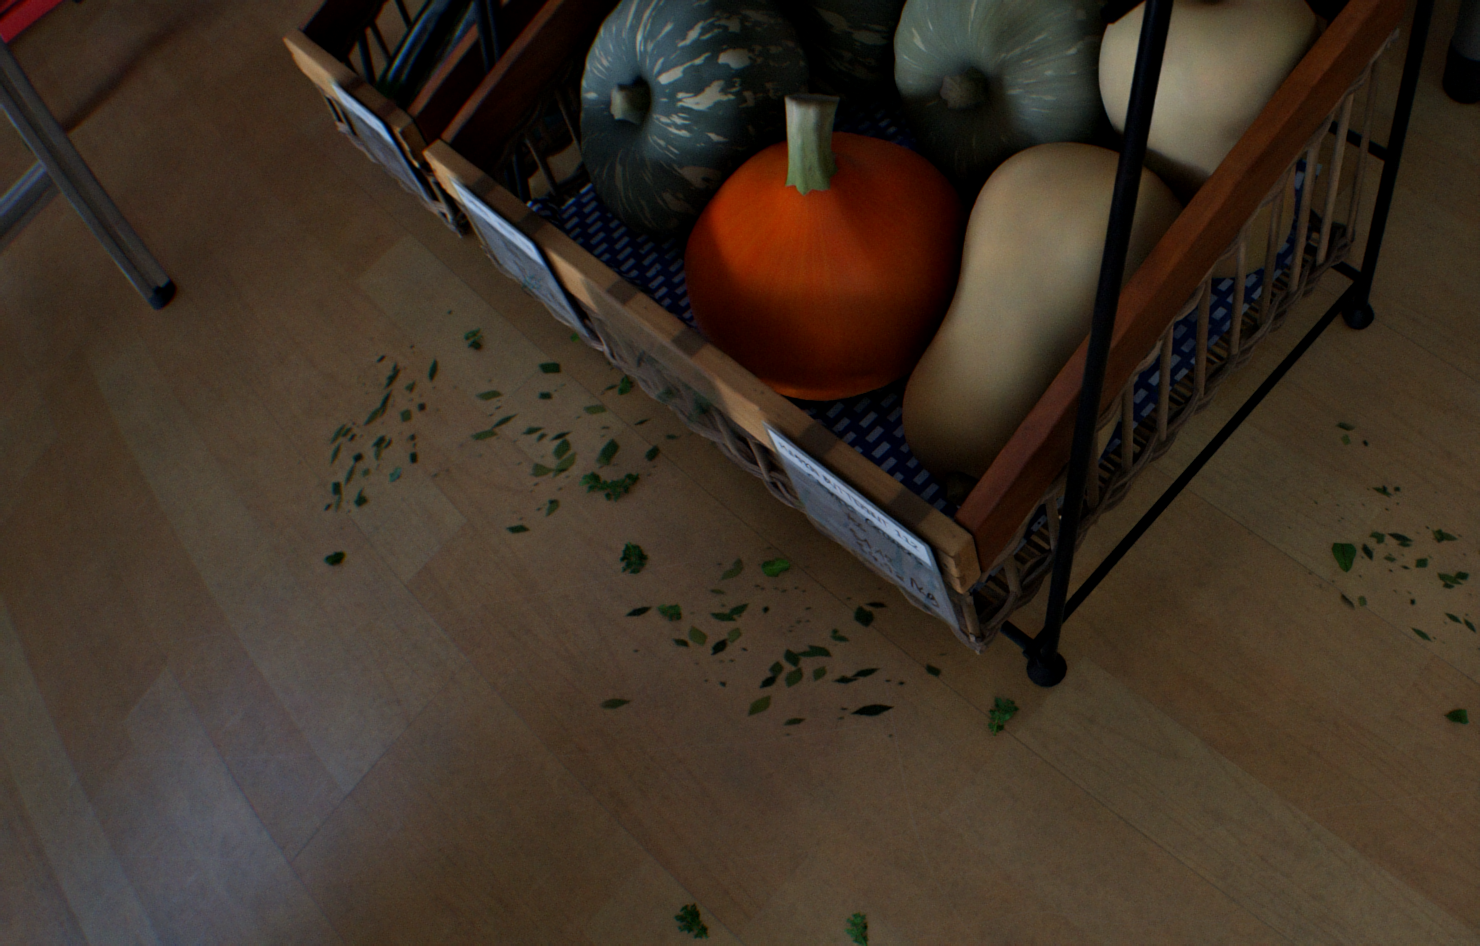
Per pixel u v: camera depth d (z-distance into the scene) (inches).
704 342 24.48
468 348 34.00
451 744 28.07
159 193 38.83
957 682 29.02
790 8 30.36
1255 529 30.92
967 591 23.87
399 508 31.35
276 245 36.71
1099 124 27.58
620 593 30.10
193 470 32.13
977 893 26.65
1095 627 29.68
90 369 34.45
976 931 26.24
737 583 30.24
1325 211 28.96
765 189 25.84
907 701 28.79
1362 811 27.50
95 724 27.88
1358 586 30.17
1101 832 27.32
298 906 25.82
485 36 28.43
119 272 36.78
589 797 27.53
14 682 28.40
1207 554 30.60
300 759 27.71
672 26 26.91
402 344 34.18
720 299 26.14
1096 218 24.55
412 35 33.46
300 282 35.73
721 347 26.80
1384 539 30.78
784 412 23.62
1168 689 28.93
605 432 32.43
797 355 26.20
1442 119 38.13
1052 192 24.71
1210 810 27.55
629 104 27.98
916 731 28.44
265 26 43.94
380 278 35.58
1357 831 27.28
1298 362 33.35
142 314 35.57
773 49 27.76
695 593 30.10
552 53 29.07
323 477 31.89
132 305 35.84
